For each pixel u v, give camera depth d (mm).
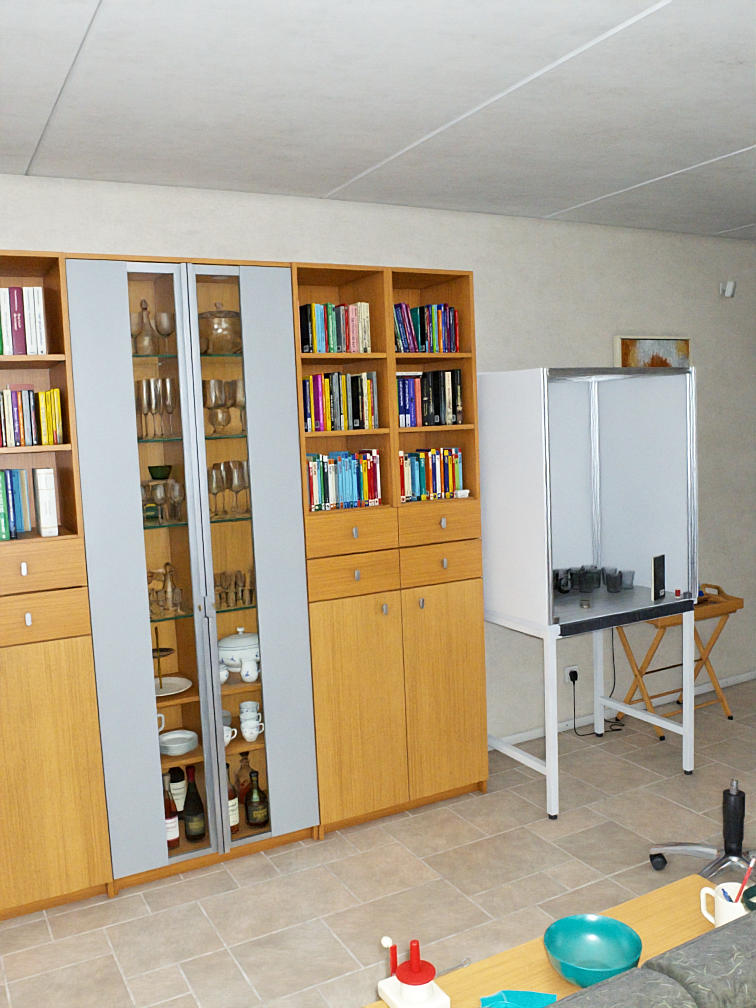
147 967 2692
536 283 4340
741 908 1651
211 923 2932
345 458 3477
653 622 4325
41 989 2591
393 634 3579
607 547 4382
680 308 4824
